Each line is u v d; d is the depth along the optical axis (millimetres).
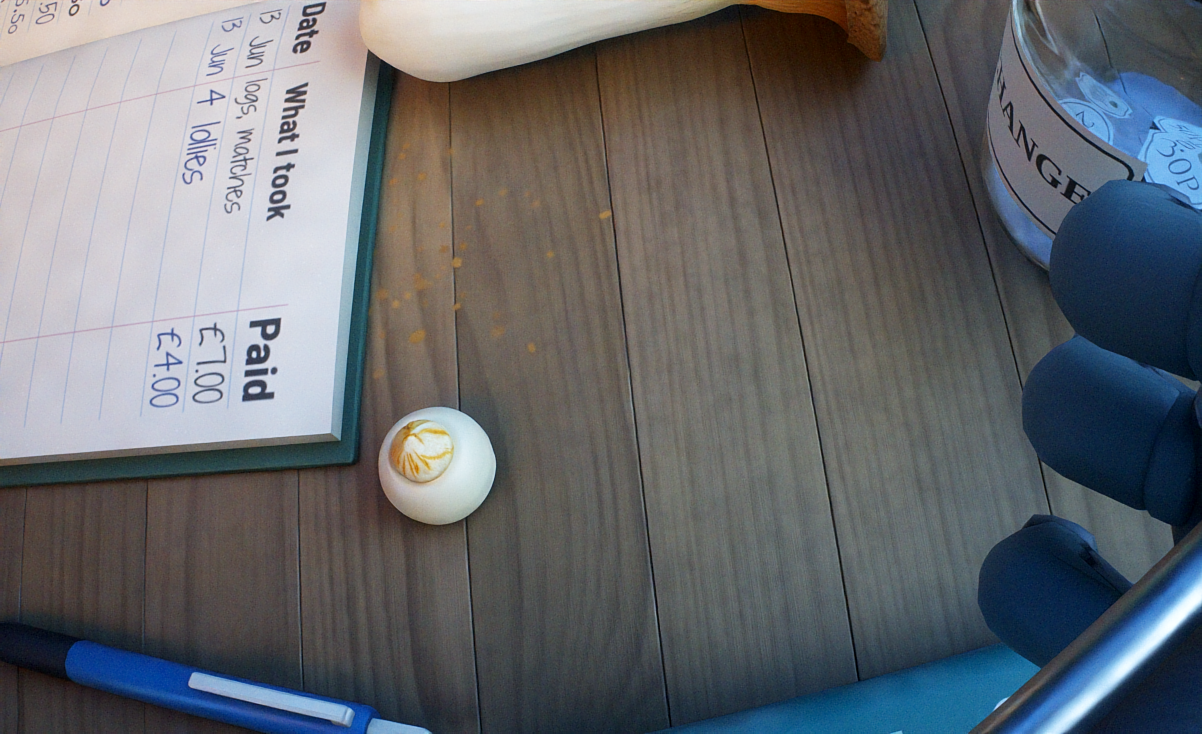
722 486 242
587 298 261
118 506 260
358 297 267
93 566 256
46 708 244
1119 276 86
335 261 262
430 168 281
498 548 243
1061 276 92
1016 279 249
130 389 260
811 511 237
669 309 258
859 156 265
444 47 257
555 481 247
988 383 241
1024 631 116
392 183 280
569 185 273
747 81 277
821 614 229
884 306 251
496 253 269
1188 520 102
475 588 241
